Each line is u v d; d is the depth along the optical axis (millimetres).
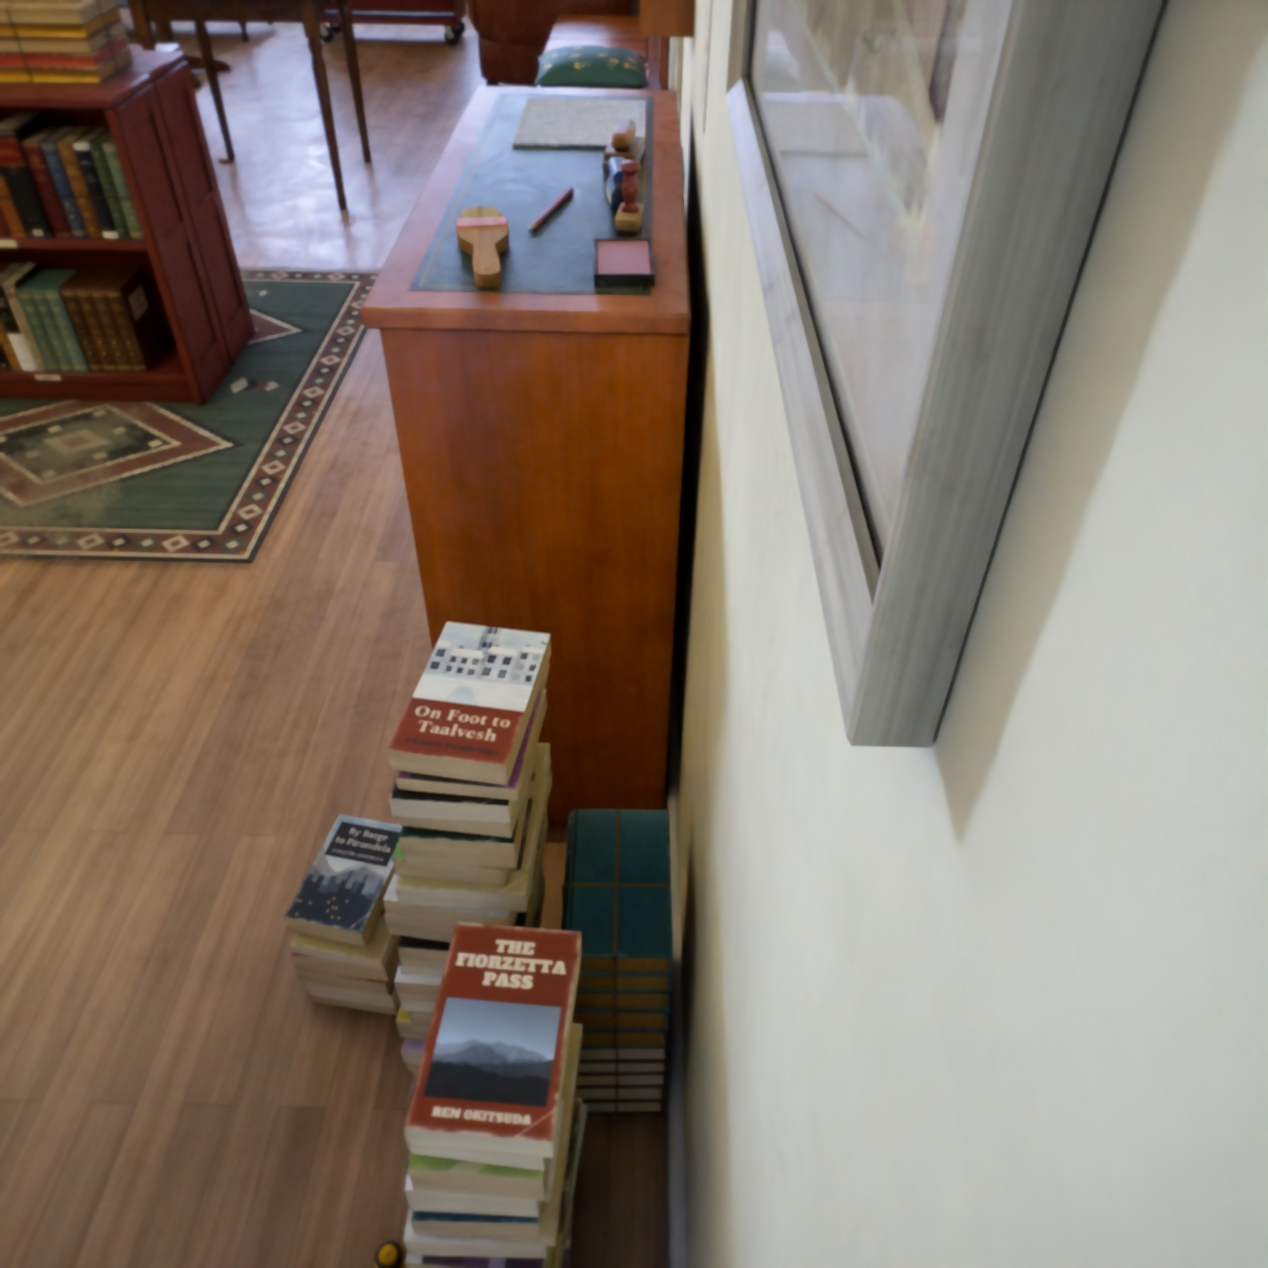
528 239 1250
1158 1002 134
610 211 1329
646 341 1125
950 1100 220
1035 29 140
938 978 231
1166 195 137
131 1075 1382
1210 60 127
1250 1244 113
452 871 984
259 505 2396
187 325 2626
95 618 2090
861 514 278
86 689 1936
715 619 934
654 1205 1271
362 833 1451
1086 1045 155
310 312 3198
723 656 837
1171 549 133
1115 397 150
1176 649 132
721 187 984
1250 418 117
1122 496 147
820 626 391
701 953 1021
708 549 1054
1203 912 124
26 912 1570
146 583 2179
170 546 2270
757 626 600
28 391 2740
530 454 1225
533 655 995
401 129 4711
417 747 902
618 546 1316
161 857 1650
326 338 3062
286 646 2036
